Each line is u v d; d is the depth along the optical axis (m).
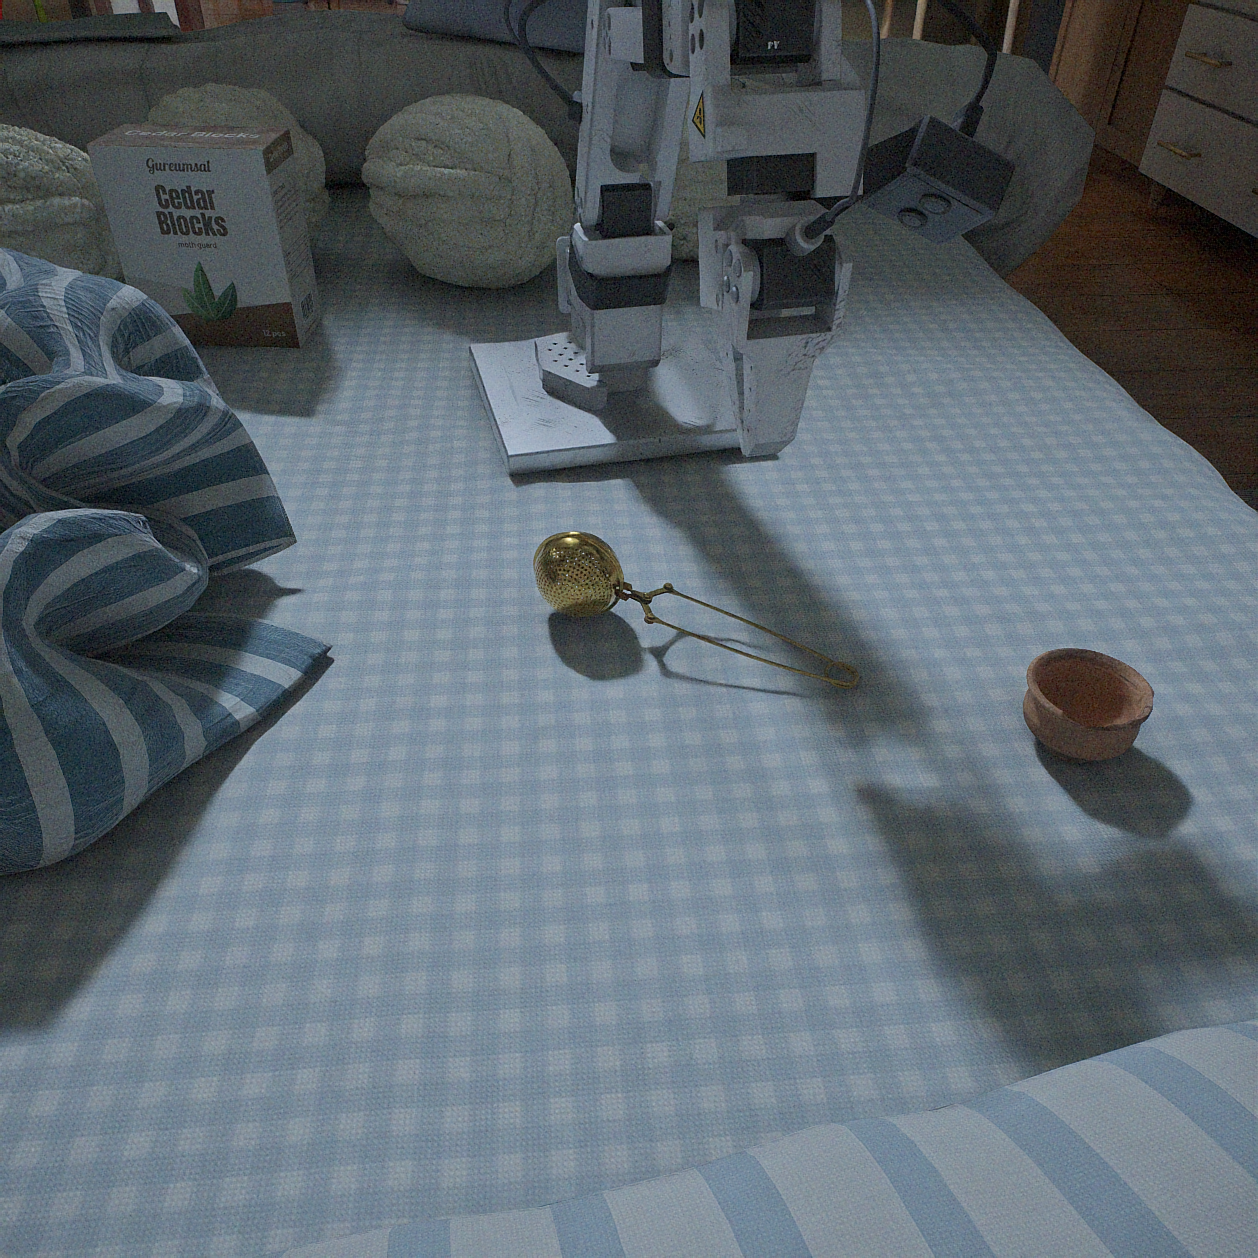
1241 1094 0.224
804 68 0.384
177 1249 0.289
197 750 0.421
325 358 0.758
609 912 0.379
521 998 0.351
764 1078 0.330
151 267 0.734
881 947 0.369
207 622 0.497
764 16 0.358
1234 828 0.415
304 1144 0.311
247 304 0.748
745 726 0.458
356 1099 0.322
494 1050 0.337
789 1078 0.330
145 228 0.717
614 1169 0.307
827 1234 0.201
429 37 1.115
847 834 0.410
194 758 0.423
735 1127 0.318
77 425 0.419
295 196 0.745
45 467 0.420
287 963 0.361
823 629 0.513
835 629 0.513
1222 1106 0.222
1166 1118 0.222
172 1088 0.326
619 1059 0.335
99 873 0.391
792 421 0.417
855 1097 0.326
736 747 0.448
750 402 0.414
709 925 0.376
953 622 0.518
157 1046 0.337
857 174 0.325
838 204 0.335
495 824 0.412
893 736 0.455
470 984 0.355
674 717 0.462
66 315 0.451
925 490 0.623
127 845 0.402
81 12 2.415
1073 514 0.602
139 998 0.351
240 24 1.170
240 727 0.442
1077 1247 0.199
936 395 0.726
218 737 0.431
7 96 0.966
